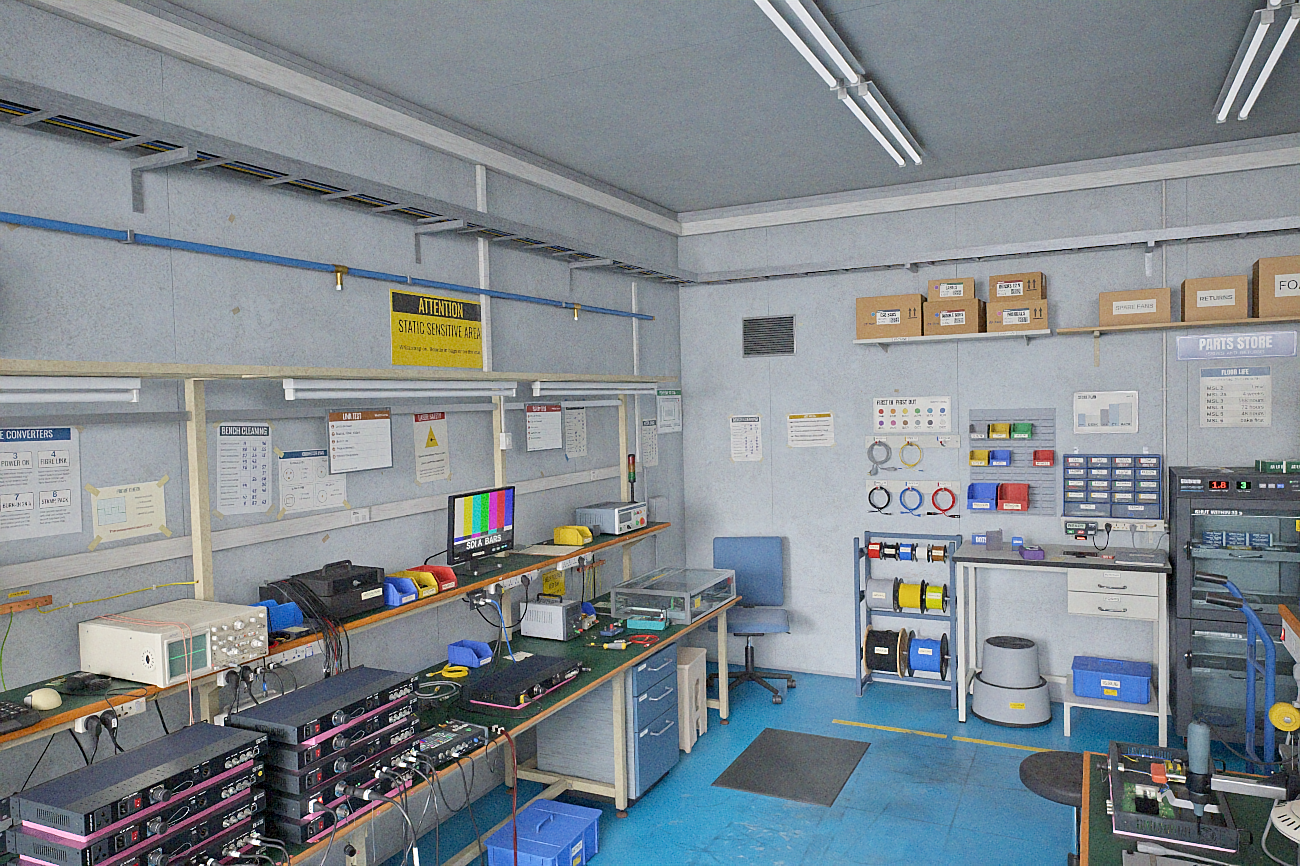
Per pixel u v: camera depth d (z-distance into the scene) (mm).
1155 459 4610
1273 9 2747
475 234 3908
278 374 2502
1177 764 2231
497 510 3719
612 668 3560
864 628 5514
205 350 2792
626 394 5035
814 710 5007
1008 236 5035
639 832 3650
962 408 5192
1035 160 4820
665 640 3954
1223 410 4611
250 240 2942
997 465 4962
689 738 4454
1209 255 4609
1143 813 2026
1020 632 5110
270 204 3014
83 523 2453
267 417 2870
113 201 2533
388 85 3431
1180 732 4286
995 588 5159
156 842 1860
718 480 5905
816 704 5104
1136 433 4798
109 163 2523
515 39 3030
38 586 2348
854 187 5336
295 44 3022
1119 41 3190
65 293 2413
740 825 3687
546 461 4516
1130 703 4487
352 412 3191
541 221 4487
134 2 2591
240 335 2906
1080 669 4595
